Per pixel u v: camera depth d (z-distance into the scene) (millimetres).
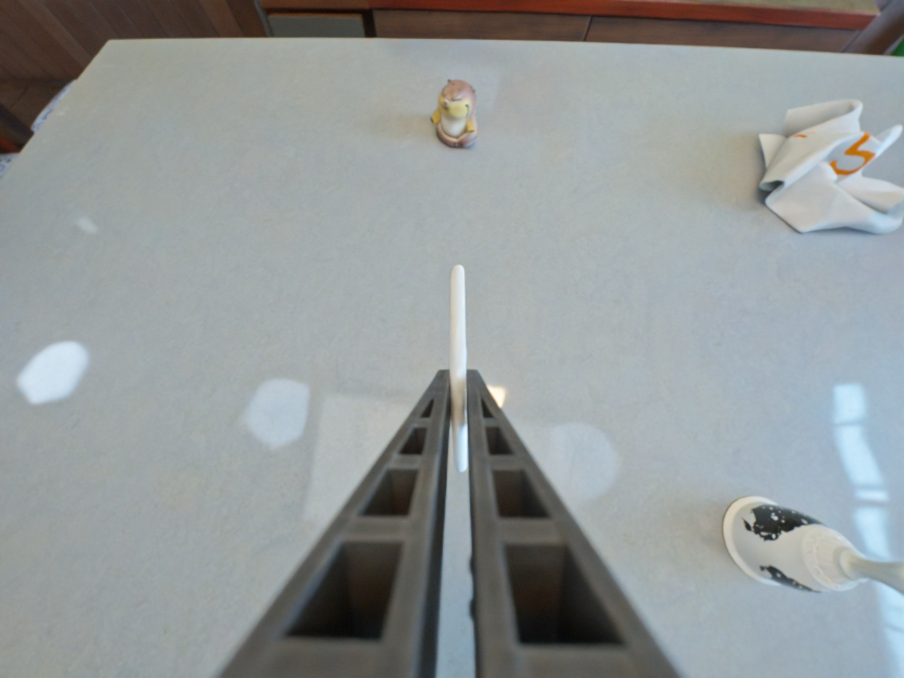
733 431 330
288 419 357
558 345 371
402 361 374
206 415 363
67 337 407
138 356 393
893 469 310
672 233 416
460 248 423
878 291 375
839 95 489
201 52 609
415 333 385
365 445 343
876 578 206
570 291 394
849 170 389
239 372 379
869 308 368
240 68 584
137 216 472
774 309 373
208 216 464
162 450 352
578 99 511
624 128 484
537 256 414
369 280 413
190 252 444
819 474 312
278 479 336
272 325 398
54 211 485
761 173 443
